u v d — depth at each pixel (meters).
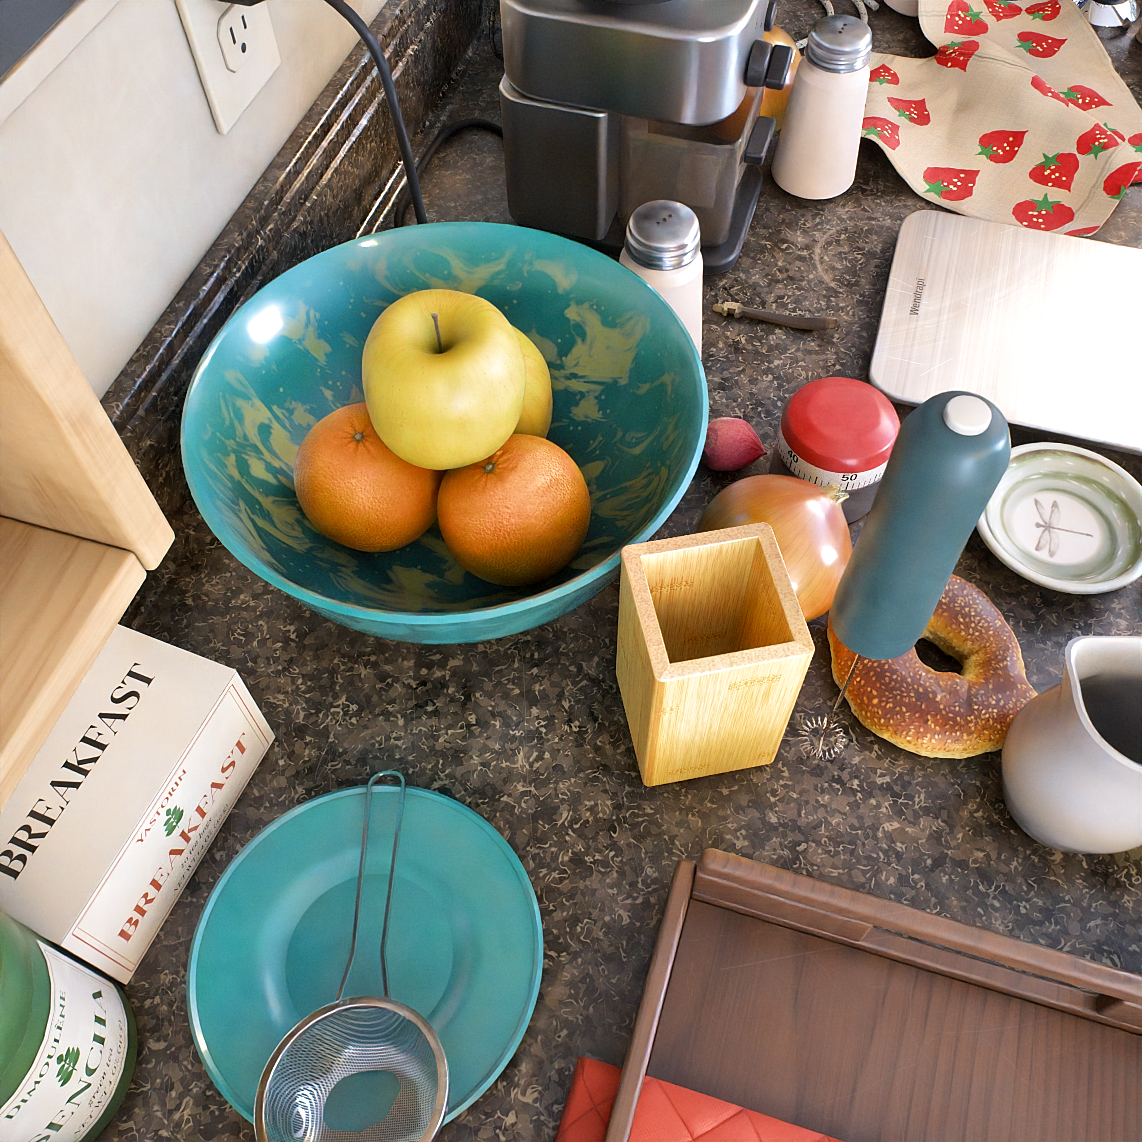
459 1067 0.434
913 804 0.509
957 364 0.634
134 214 0.530
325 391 0.596
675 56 0.577
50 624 0.322
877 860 0.494
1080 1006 0.444
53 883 0.421
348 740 0.529
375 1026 0.449
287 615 0.568
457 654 0.554
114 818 0.435
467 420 0.470
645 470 0.560
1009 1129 0.426
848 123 0.691
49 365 0.275
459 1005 0.449
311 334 0.584
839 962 0.461
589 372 0.599
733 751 0.494
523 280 0.595
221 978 0.453
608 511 0.566
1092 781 0.435
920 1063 0.439
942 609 0.535
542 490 0.505
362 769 0.521
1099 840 0.453
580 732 0.530
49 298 0.487
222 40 0.552
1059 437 0.609
